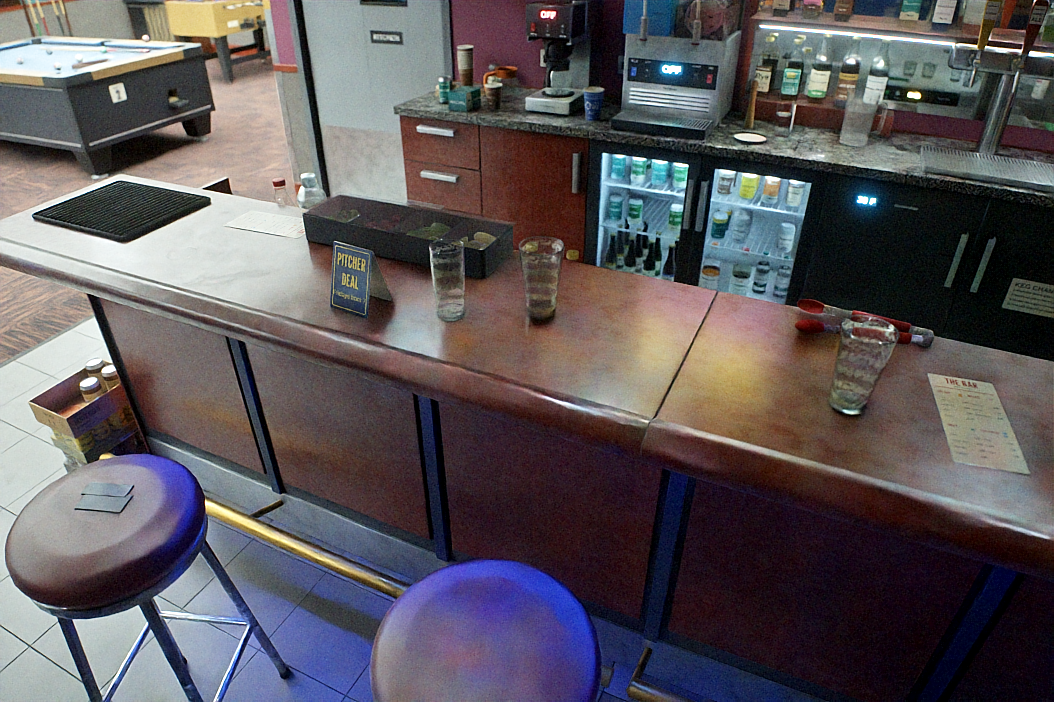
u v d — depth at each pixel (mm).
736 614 1567
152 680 1810
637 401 1134
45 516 1261
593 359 1238
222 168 5414
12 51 6109
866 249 2712
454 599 1117
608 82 3424
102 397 2336
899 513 917
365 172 4412
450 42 3665
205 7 7508
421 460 1786
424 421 1688
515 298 1427
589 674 1020
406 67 3902
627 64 2950
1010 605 1239
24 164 5639
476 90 3231
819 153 2682
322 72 4166
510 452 1619
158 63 5386
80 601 1162
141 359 2157
